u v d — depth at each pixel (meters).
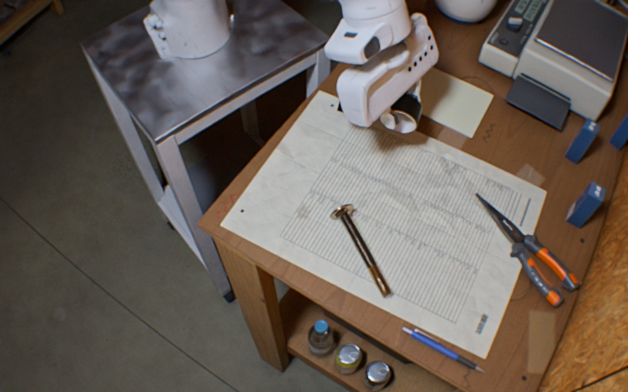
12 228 1.838
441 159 0.899
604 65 0.888
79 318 1.666
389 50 0.726
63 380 1.554
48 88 2.210
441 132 0.930
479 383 0.706
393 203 0.854
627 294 0.553
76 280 1.736
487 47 0.969
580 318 0.697
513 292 0.776
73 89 2.199
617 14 0.983
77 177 1.955
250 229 0.829
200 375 1.582
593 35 0.934
